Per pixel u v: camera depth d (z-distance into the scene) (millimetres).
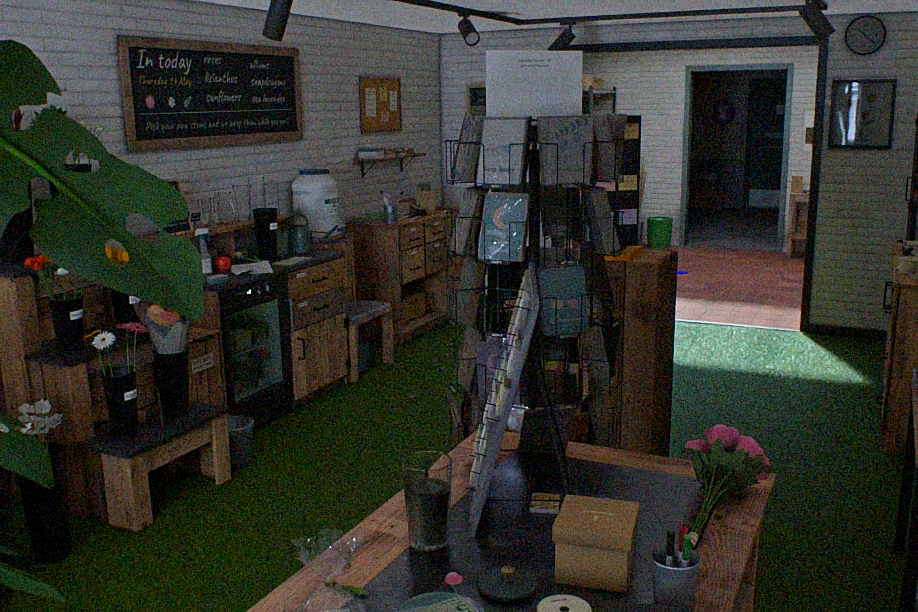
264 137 5592
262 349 5054
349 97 6467
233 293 4597
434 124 7691
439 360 6219
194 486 4185
